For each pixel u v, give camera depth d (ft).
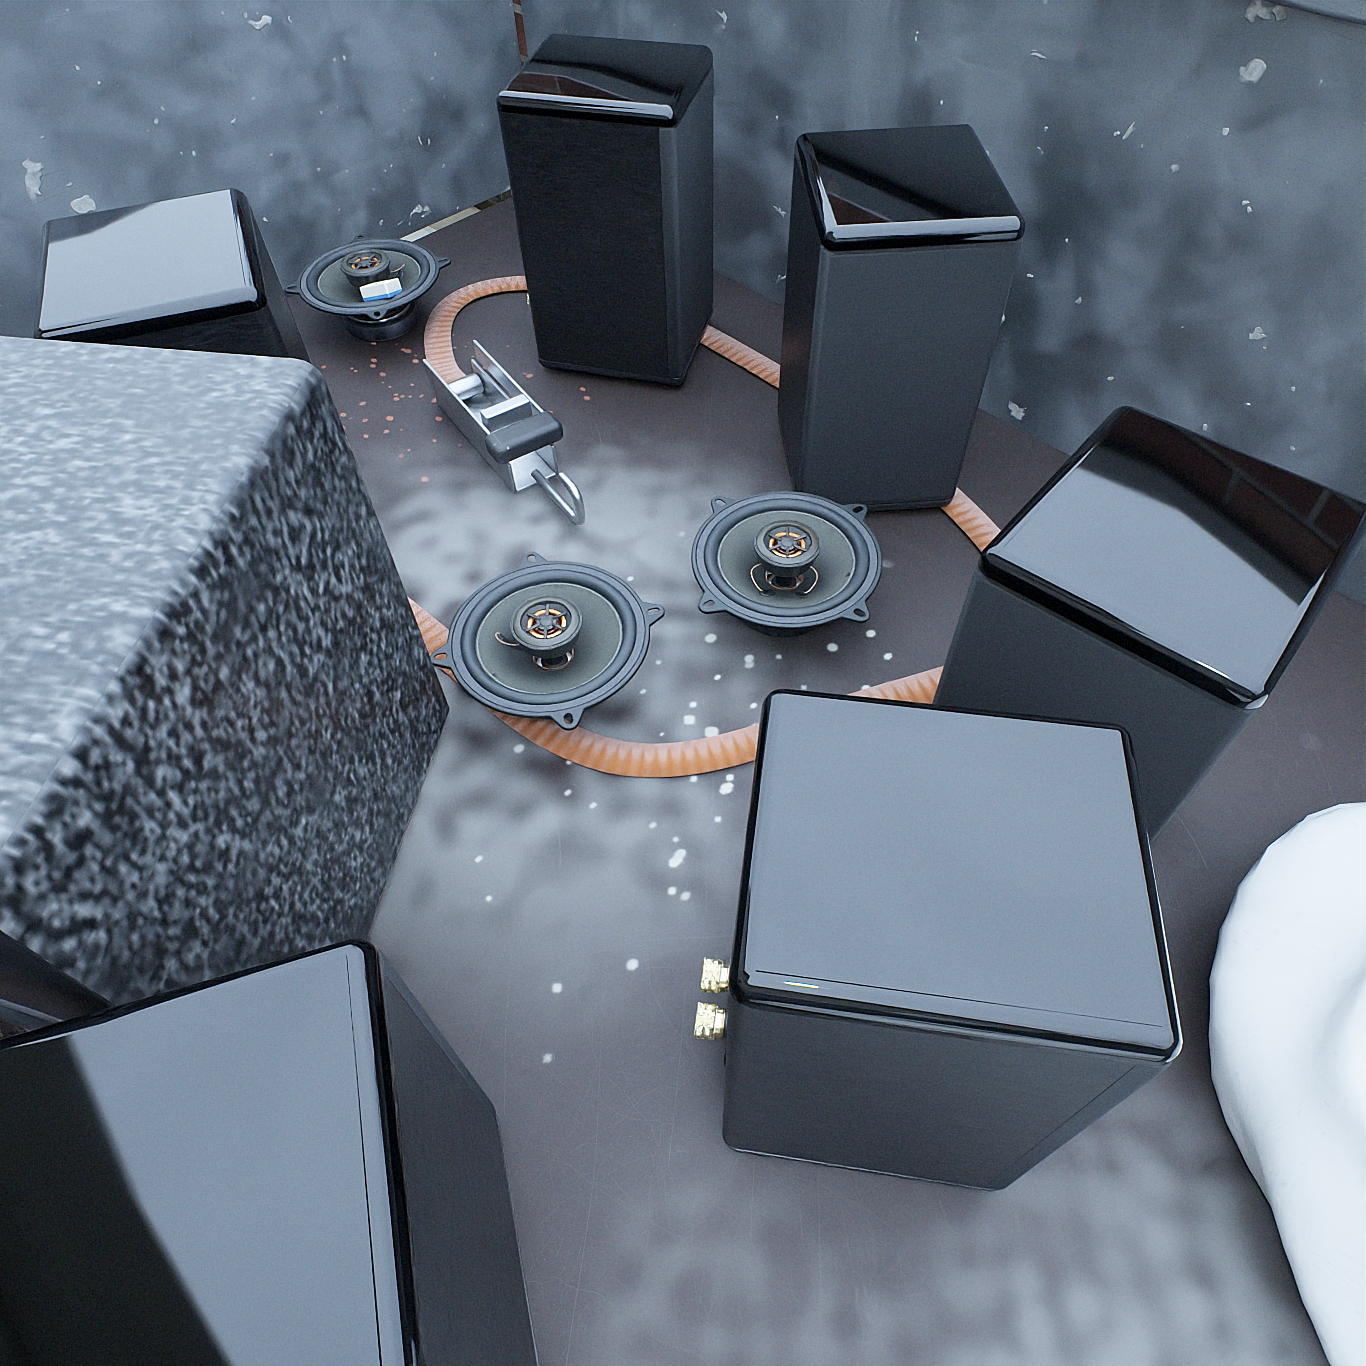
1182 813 1.906
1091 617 1.256
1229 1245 1.459
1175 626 1.221
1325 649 2.149
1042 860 1.027
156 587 1.109
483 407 2.738
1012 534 1.328
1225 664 1.184
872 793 1.082
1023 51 2.073
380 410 2.756
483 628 2.024
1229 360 2.129
